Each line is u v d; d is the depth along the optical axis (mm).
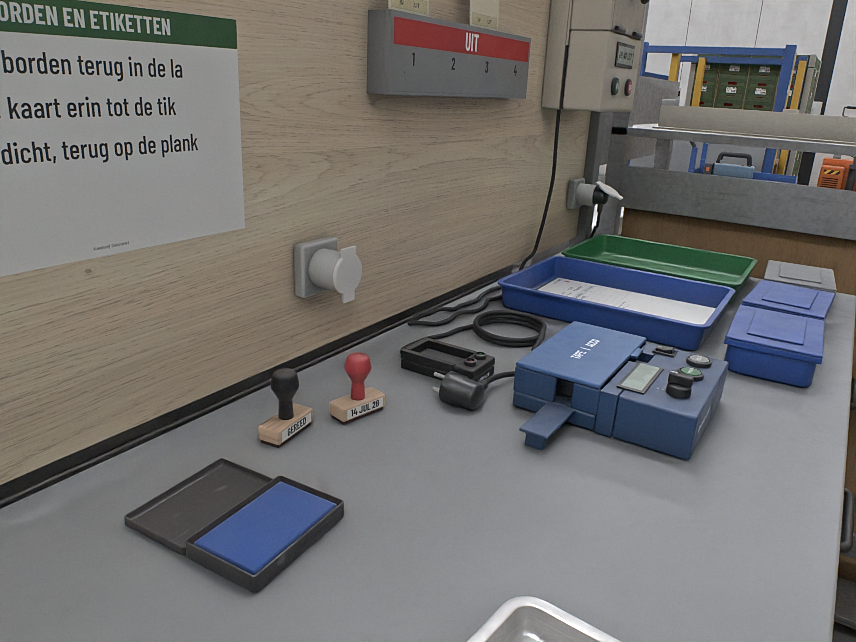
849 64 8624
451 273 1062
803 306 994
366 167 819
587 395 695
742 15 9172
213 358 678
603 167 10865
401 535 530
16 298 495
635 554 519
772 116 1451
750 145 1404
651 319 957
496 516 559
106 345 570
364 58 770
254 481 587
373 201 847
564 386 733
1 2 440
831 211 1352
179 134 584
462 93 906
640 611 460
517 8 1052
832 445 698
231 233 661
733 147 5673
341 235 808
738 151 5660
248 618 439
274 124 677
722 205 1469
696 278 1169
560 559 510
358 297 866
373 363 857
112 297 565
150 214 578
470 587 477
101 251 546
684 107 1549
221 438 661
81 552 491
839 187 7542
